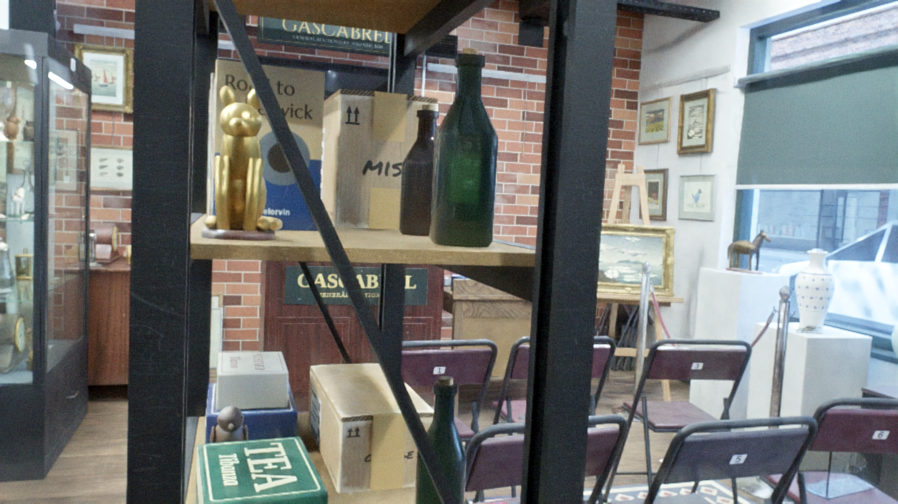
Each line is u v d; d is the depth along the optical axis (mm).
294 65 5099
